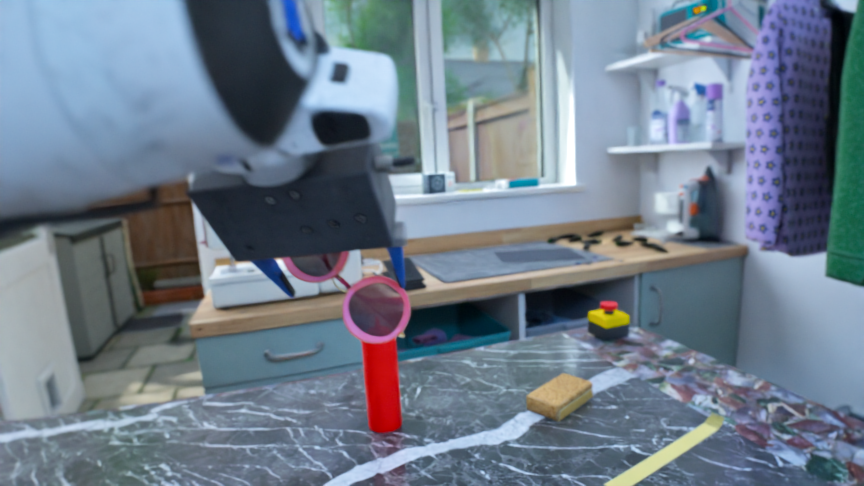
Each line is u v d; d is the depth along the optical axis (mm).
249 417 827
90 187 156
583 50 1971
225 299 1188
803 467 590
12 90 123
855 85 755
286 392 921
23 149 134
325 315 1191
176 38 127
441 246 1865
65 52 123
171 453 714
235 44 138
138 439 753
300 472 666
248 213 325
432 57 1911
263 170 290
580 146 2029
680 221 1720
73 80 126
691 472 610
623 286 1597
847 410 1215
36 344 2066
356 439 748
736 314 1696
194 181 315
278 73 156
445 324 1852
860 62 746
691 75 1803
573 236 1962
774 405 757
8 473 632
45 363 2137
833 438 642
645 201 2133
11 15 119
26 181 143
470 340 1394
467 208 1900
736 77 1611
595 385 884
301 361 1203
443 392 892
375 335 428
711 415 728
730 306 1679
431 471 659
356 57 286
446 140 1978
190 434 772
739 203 1667
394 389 761
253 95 149
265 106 156
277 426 795
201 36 130
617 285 1627
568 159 2071
